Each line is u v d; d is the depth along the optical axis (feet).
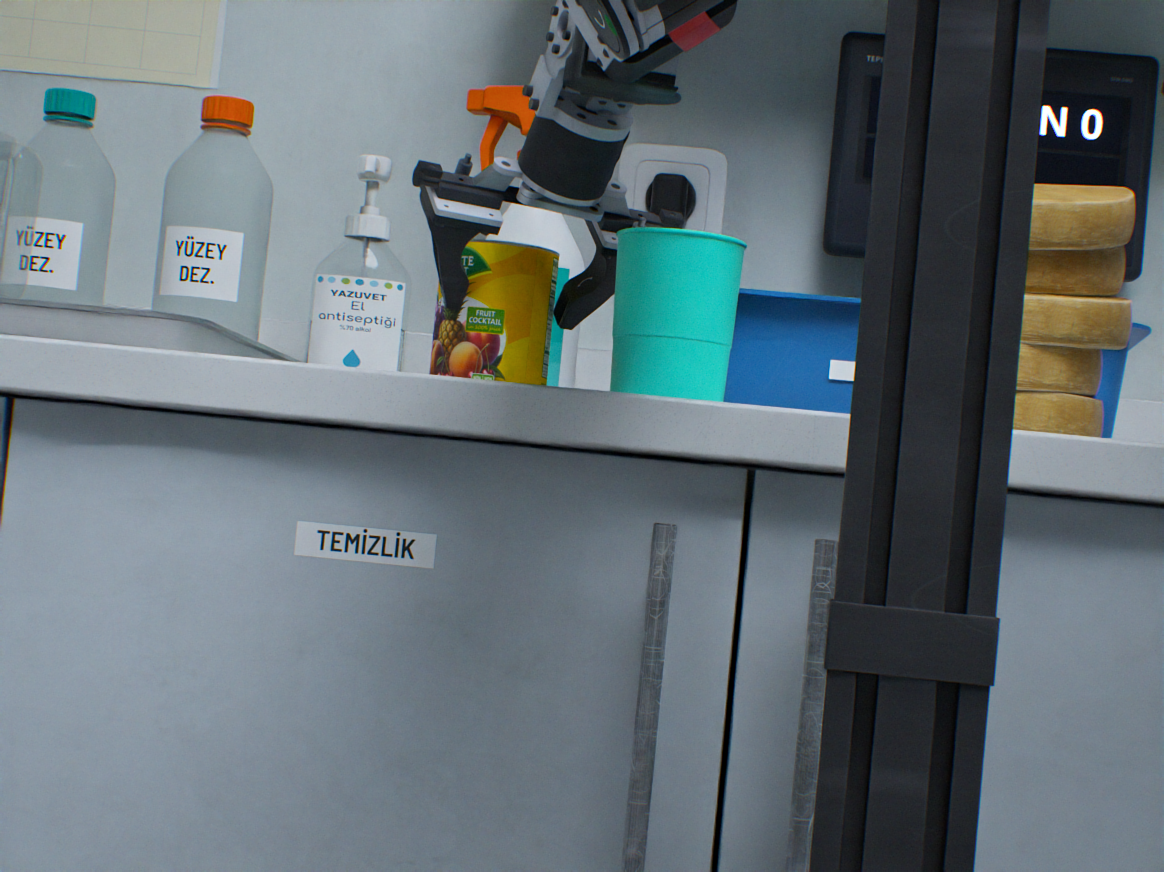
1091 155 5.566
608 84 4.003
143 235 5.912
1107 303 4.040
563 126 4.348
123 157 5.927
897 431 2.800
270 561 3.937
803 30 5.839
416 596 3.919
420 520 3.926
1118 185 5.558
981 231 2.805
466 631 3.910
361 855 3.899
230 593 3.938
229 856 3.912
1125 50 5.787
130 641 3.944
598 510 3.908
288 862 3.906
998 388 2.760
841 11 5.836
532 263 4.645
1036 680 3.848
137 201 5.918
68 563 3.958
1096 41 5.793
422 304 5.858
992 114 2.812
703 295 4.151
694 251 4.145
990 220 2.804
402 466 3.933
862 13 5.833
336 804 3.906
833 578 3.769
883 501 2.797
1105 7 5.796
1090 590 3.851
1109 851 3.824
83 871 3.926
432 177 4.405
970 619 2.742
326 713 3.916
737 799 3.866
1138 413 5.671
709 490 3.899
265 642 3.930
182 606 3.942
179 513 3.952
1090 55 5.584
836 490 3.886
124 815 3.927
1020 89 2.779
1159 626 3.840
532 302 4.647
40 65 5.950
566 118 4.339
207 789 3.921
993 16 2.788
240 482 3.948
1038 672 3.848
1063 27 5.800
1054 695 3.844
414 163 5.880
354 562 3.928
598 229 4.567
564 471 3.916
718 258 4.164
